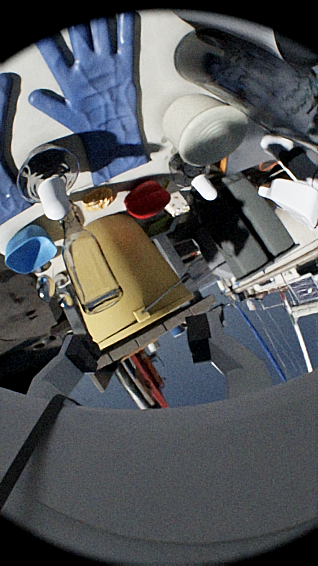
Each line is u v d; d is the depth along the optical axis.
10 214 0.186
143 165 0.284
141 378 1.655
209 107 0.131
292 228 2.093
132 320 0.319
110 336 0.325
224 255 1.501
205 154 0.210
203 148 0.194
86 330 0.696
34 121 0.096
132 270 0.346
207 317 0.079
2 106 0.053
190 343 0.071
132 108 0.145
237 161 0.577
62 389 0.075
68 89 0.080
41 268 0.376
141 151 0.237
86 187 0.262
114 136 0.183
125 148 0.216
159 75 0.108
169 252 0.798
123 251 0.355
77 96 0.094
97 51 0.052
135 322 0.319
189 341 0.071
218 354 0.067
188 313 0.738
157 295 0.342
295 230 2.050
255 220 1.183
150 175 0.323
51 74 0.056
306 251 1.997
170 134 0.183
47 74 0.054
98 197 0.293
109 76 0.087
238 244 1.205
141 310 0.312
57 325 3.997
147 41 0.057
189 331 0.075
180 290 0.382
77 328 0.677
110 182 0.285
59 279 0.470
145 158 0.258
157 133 0.217
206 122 0.145
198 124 0.145
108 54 0.059
